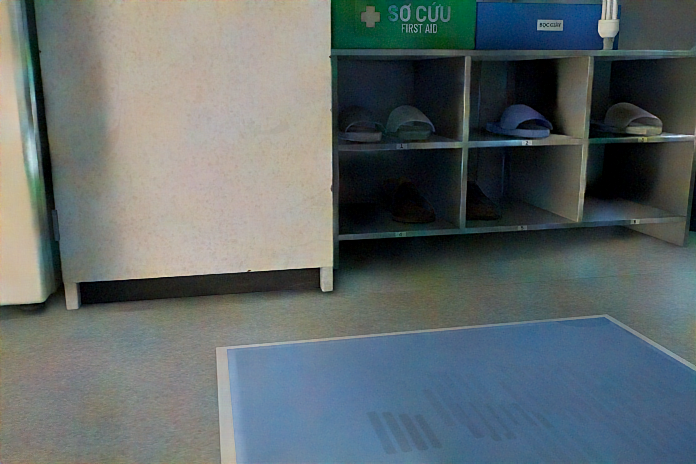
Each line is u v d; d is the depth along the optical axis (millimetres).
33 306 1128
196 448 704
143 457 688
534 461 670
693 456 678
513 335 998
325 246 1181
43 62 1023
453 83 1397
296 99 1115
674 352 944
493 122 1667
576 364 897
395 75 1658
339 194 1693
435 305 1144
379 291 1220
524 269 1356
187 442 716
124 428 745
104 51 1038
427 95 1564
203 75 1076
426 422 747
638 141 1446
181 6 1047
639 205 1644
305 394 815
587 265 1383
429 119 1558
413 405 786
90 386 848
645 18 1765
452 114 1412
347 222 1465
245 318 1086
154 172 1092
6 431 740
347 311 1116
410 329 1035
